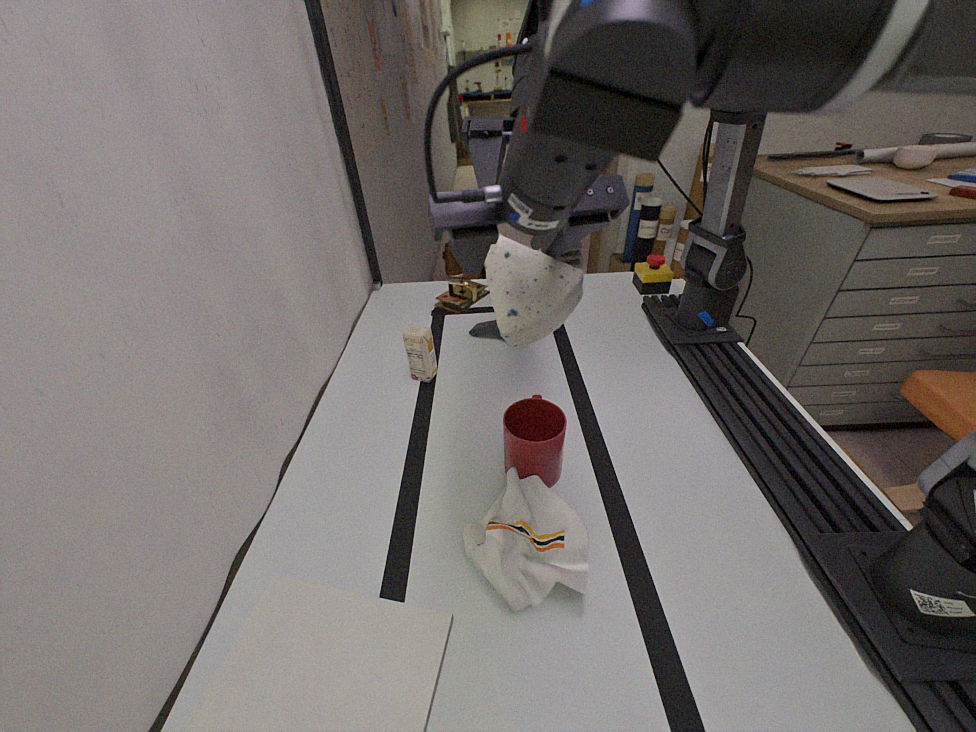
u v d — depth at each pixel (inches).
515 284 13.70
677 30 5.26
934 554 13.04
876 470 57.69
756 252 59.69
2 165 10.38
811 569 17.28
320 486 22.09
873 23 5.36
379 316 36.96
